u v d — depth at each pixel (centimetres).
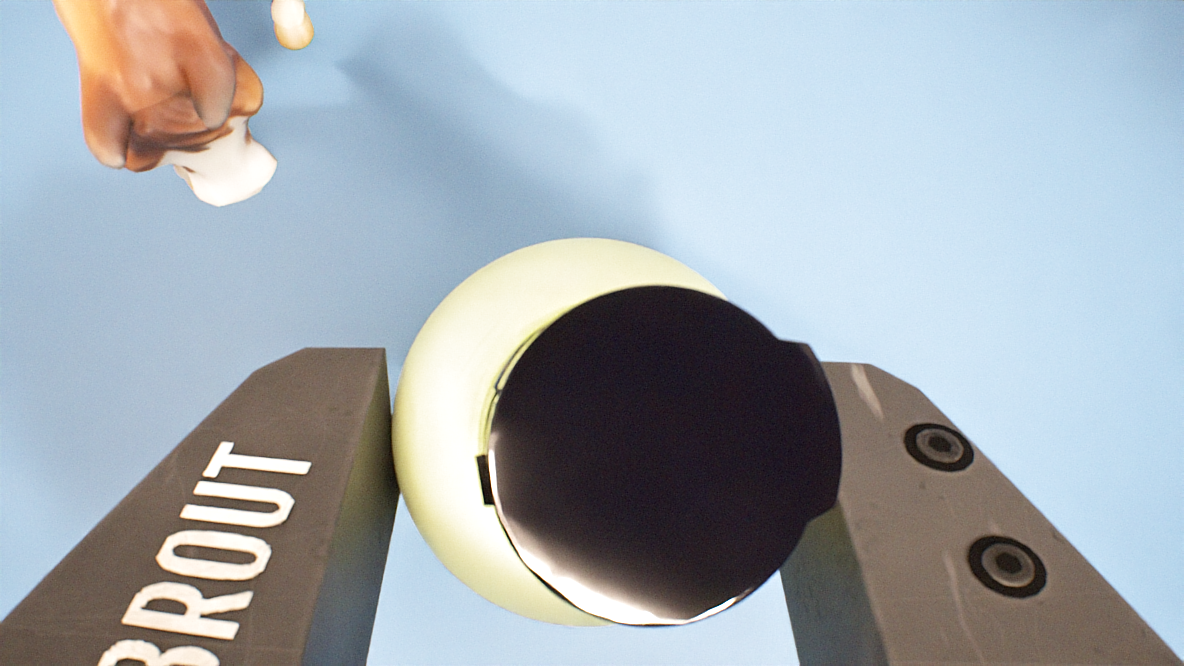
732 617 25.3
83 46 9.6
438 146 24.9
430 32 25.0
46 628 7.5
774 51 26.6
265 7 24.3
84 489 22.8
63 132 23.3
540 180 25.2
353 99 24.6
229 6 24.2
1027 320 27.4
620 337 7.8
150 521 8.7
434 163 24.8
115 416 23.1
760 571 7.9
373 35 24.8
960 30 27.7
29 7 23.3
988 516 9.3
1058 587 8.6
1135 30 28.8
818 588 10.0
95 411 23.0
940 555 8.9
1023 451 27.1
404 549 24.0
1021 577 8.6
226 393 23.6
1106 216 28.1
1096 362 27.7
